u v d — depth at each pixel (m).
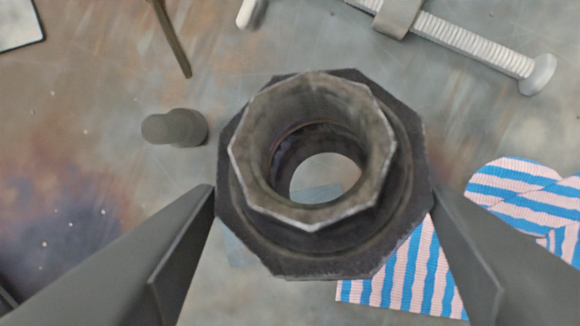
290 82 0.105
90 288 0.075
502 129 0.293
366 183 0.094
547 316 0.066
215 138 0.305
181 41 0.299
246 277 0.315
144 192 0.312
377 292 0.307
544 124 0.291
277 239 0.111
